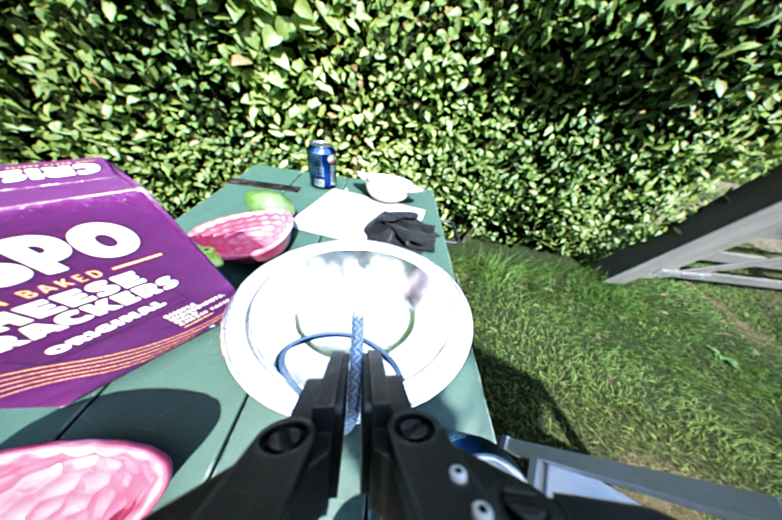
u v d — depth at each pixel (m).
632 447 0.671
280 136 0.772
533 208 1.141
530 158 0.766
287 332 0.234
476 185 0.901
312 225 0.422
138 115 0.769
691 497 0.266
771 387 0.918
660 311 1.154
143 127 0.792
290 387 0.162
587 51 0.628
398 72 0.685
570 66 0.679
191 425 0.190
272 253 0.311
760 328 1.194
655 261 1.085
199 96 0.669
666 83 0.637
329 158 0.478
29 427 0.174
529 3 0.503
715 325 1.155
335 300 0.294
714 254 1.085
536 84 0.754
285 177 0.561
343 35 0.592
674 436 0.714
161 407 0.195
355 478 0.182
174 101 0.694
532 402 0.713
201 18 0.566
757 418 0.806
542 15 0.506
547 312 1.023
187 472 0.170
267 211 0.356
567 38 0.540
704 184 0.833
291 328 0.243
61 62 0.600
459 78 0.672
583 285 1.134
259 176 0.543
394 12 0.521
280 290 0.253
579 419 0.707
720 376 0.918
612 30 0.575
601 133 0.797
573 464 0.400
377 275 0.320
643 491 0.314
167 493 0.161
